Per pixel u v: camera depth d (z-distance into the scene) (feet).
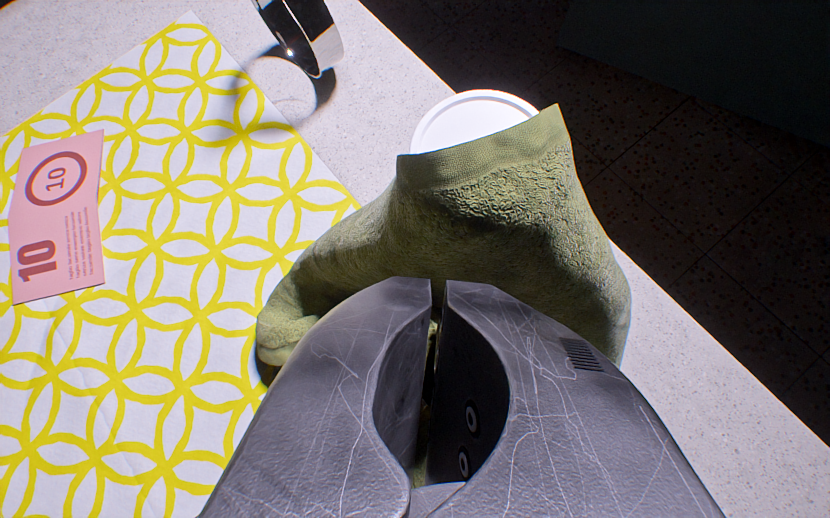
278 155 0.931
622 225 4.016
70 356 0.836
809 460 0.697
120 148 0.972
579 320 0.514
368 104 0.958
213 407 0.790
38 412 0.813
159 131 0.978
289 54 0.997
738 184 4.043
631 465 0.171
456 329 0.306
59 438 0.796
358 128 0.942
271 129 0.954
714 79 3.845
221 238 0.889
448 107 0.428
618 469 0.169
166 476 0.761
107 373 0.822
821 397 3.478
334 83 0.981
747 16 3.239
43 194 0.926
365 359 0.225
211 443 0.772
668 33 3.679
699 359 0.754
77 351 0.838
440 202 0.378
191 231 0.898
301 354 0.224
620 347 0.581
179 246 0.891
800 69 3.387
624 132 4.288
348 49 1.006
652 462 0.173
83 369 0.826
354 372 0.213
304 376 0.207
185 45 1.044
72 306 0.867
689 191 4.060
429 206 0.386
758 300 3.732
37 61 1.070
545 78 4.539
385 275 0.536
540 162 0.374
